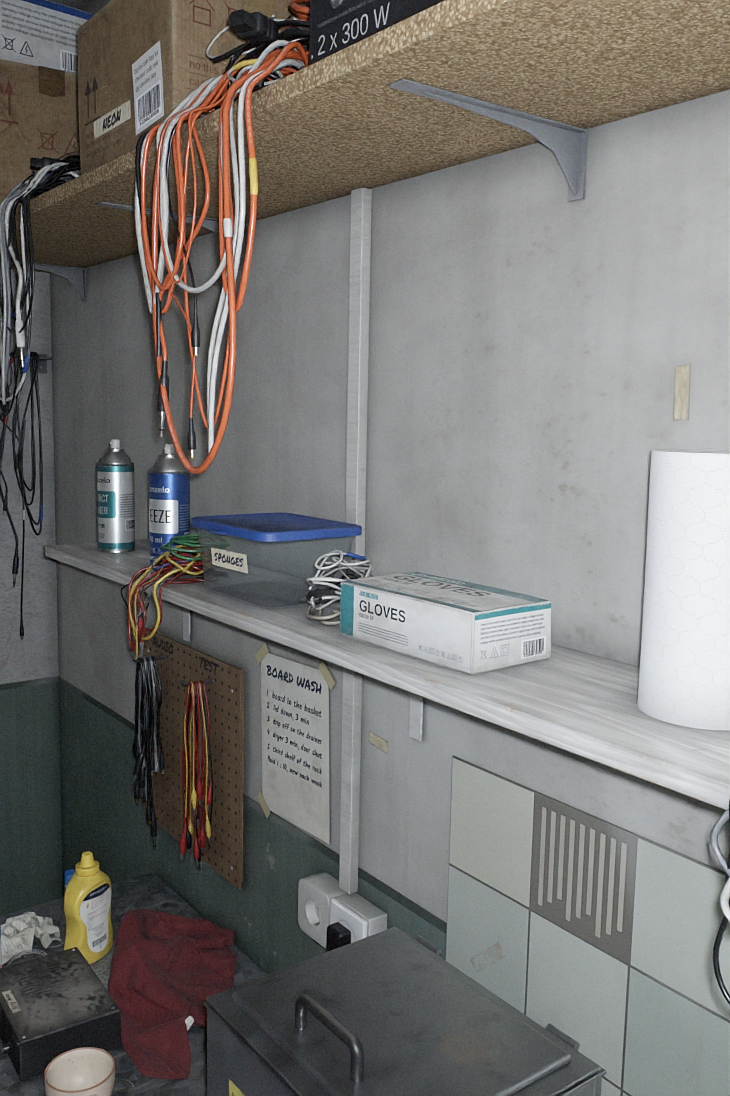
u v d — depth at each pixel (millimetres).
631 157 1003
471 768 1252
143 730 1910
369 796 1439
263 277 1583
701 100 935
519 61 846
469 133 1067
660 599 839
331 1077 959
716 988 980
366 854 1455
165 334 1877
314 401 1489
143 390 1972
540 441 1127
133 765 2131
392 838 1401
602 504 1061
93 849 2358
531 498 1144
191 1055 1489
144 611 1431
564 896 1139
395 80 901
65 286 2275
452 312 1231
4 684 2400
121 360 2049
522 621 1017
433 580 1150
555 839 1144
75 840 2455
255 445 1636
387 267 1329
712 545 805
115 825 2236
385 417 1353
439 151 1142
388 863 1412
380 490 1372
